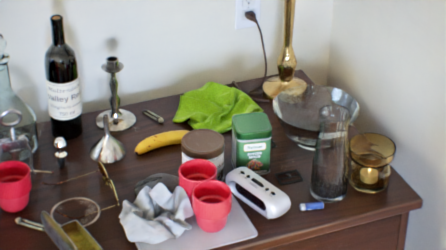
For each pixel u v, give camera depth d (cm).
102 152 218.6
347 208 205.9
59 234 185.4
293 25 233.5
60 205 205.8
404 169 239.2
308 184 212.8
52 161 219.1
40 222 201.1
